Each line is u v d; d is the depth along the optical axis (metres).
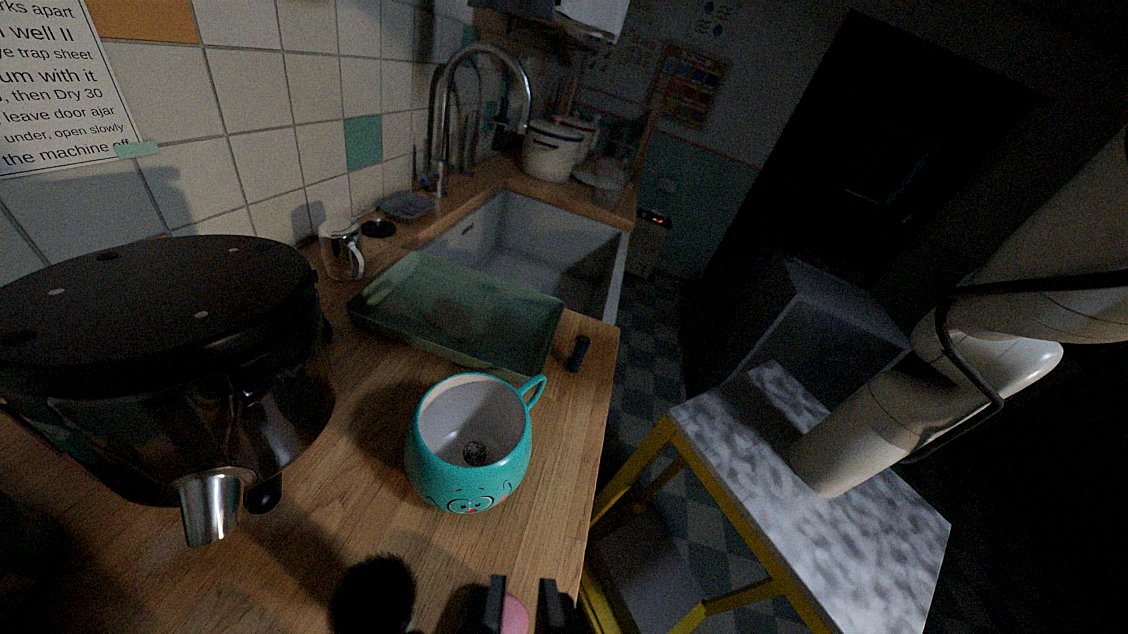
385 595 0.172
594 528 0.988
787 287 1.243
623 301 2.339
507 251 1.240
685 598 0.808
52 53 0.227
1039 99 1.737
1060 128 1.711
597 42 2.075
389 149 0.697
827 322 1.150
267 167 0.448
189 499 0.174
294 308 0.198
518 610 0.244
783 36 1.836
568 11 0.678
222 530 0.178
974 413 0.309
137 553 0.217
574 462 0.390
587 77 2.206
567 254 1.197
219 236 0.234
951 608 1.158
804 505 0.427
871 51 4.174
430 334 0.481
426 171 0.777
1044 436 1.697
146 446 0.153
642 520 0.951
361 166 0.635
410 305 0.516
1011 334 0.223
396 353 0.442
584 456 0.400
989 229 2.094
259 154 0.430
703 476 0.463
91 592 0.194
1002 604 1.215
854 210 5.339
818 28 1.774
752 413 0.548
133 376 0.134
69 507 0.222
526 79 0.673
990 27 1.572
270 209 0.477
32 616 0.177
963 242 2.182
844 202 5.314
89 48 0.245
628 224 1.102
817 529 0.402
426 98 0.751
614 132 2.368
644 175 2.489
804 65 1.888
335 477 0.303
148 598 0.202
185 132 0.337
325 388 0.251
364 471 0.316
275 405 0.199
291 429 0.217
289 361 0.201
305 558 0.249
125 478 0.161
